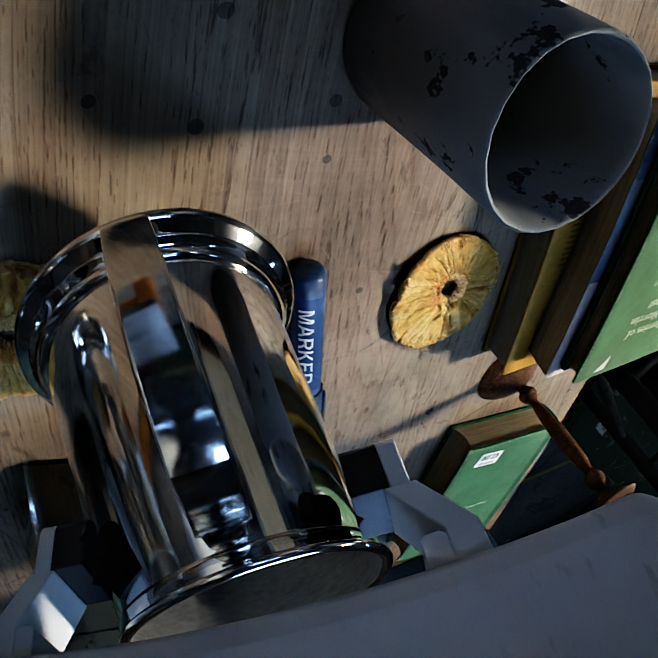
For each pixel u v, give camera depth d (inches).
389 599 4.35
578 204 8.78
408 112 8.37
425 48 7.68
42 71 7.64
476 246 13.86
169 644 4.35
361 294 13.63
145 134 9.06
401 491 5.59
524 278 15.02
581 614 3.85
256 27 8.64
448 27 7.41
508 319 16.03
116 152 9.04
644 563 4.00
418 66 7.82
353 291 13.46
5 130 7.94
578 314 14.32
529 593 4.10
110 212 9.68
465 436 19.47
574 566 4.17
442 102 7.52
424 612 4.18
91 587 5.80
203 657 4.19
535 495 134.74
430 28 7.65
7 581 15.20
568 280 14.41
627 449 42.65
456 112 7.32
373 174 11.55
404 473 5.76
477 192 7.74
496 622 3.98
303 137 10.35
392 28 8.23
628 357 15.88
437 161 8.49
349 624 4.23
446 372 17.32
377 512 5.86
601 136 8.78
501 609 4.05
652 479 40.66
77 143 8.64
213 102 9.21
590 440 91.97
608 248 13.03
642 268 12.95
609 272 13.41
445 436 19.80
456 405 18.87
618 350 15.21
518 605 4.04
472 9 7.27
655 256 12.89
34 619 5.21
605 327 13.95
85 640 17.33
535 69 9.72
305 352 13.04
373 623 4.20
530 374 18.62
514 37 6.69
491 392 18.69
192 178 9.96
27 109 7.90
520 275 15.13
